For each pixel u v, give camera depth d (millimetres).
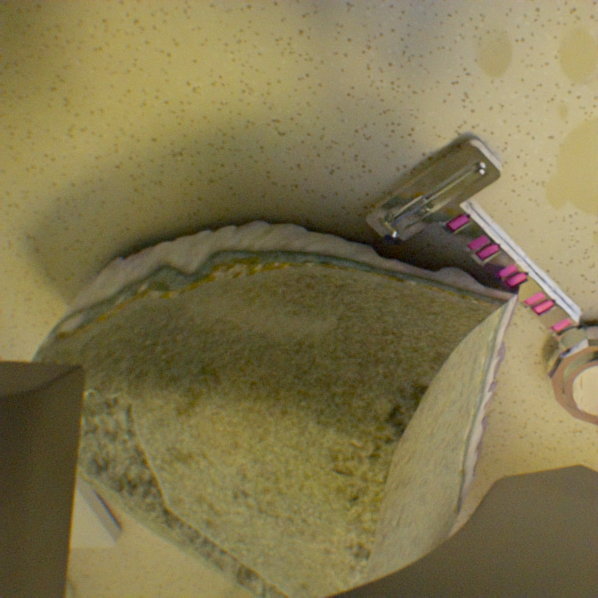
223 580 307
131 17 179
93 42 183
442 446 188
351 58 179
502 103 181
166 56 183
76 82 190
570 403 219
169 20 178
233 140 194
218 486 173
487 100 181
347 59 179
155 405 172
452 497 222
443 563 75
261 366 165
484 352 193
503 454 249
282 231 201
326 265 187
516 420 239
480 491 260
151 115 193
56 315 235
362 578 168
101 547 288
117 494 192
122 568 310
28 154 203
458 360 172
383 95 183
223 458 169
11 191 211
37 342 243
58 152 202
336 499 159
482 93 180
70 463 131
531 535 86
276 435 160
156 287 194
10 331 241
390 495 162
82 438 190
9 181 209
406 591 69
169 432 173
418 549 206
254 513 172
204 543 188
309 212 204
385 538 171
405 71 179
